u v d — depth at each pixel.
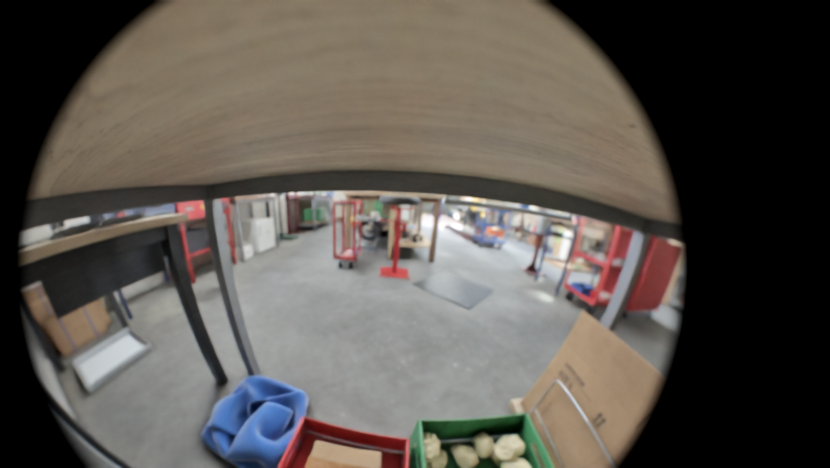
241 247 2.396
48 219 0.137
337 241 3.715
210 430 0.489
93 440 0.196
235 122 0.129
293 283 1.871
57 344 0.513
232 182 0.515
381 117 0.138
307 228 5.365
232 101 0.095
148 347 0.837
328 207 5.934
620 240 1.071
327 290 1.741
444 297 1.598
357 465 0.412
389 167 0.383
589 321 0.389
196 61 0.051
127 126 0.080
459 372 0.851
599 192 0.223
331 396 0.756
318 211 4.925
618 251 1.099
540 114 0.082
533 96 0.067
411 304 1.512
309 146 0.227
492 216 6.660
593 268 2.375
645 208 0.187
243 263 2.436
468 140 0.167
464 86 0.079
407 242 2.642
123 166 0.156
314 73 0.078
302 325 1.243
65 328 0.584
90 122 0.054
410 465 0.465
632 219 0.291
